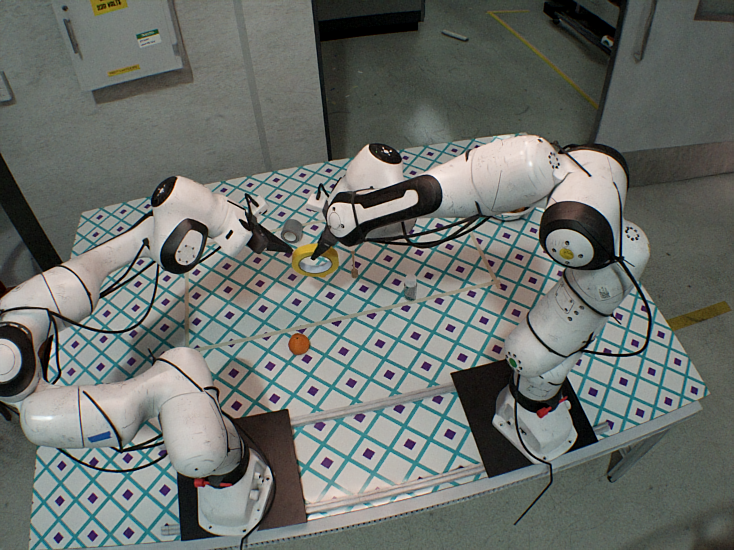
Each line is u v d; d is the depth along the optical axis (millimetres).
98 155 2048
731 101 2482
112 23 1559
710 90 2395
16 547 1580
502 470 1084
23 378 666
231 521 990
